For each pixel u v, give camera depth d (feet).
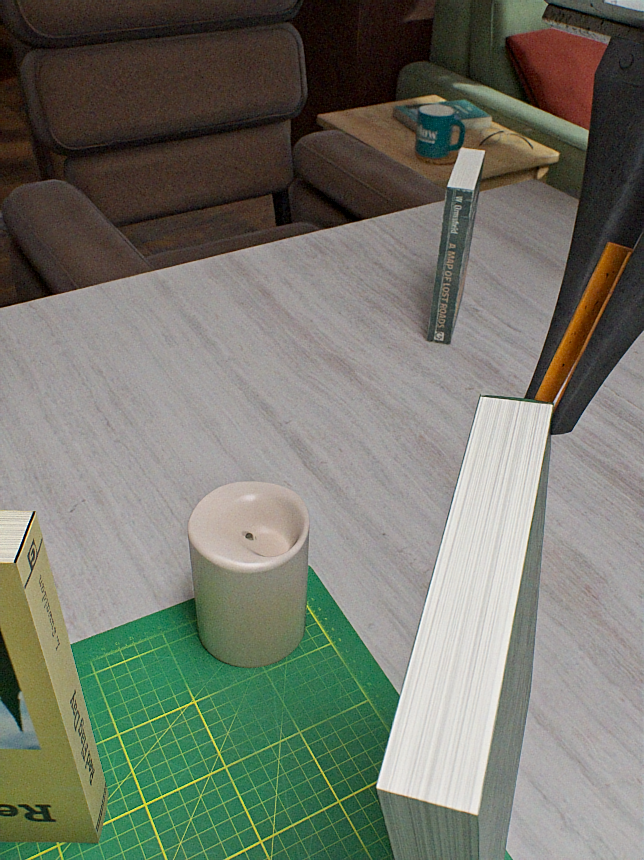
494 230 3.593
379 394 2.635
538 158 6.350
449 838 0.738
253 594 1.665
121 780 1.612
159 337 2.841
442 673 0.761
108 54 5.207
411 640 1.903
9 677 1.195
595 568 2.096
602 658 1.885
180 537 2.125
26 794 1.406
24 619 1.113
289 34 5.814
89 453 2.363
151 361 2.729
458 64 7.857
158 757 1.652
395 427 2.508
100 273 4.406
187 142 5.774
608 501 2.290
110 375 2.659
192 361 2.737
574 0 0.900
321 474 2.331
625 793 1.638
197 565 1.680
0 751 1.320
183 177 5.807
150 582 2.006
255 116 5.904
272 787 1.613
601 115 0.894
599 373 0.953
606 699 1.802
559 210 3.781
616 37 0.878
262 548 1.716
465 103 7.037
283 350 2.808
